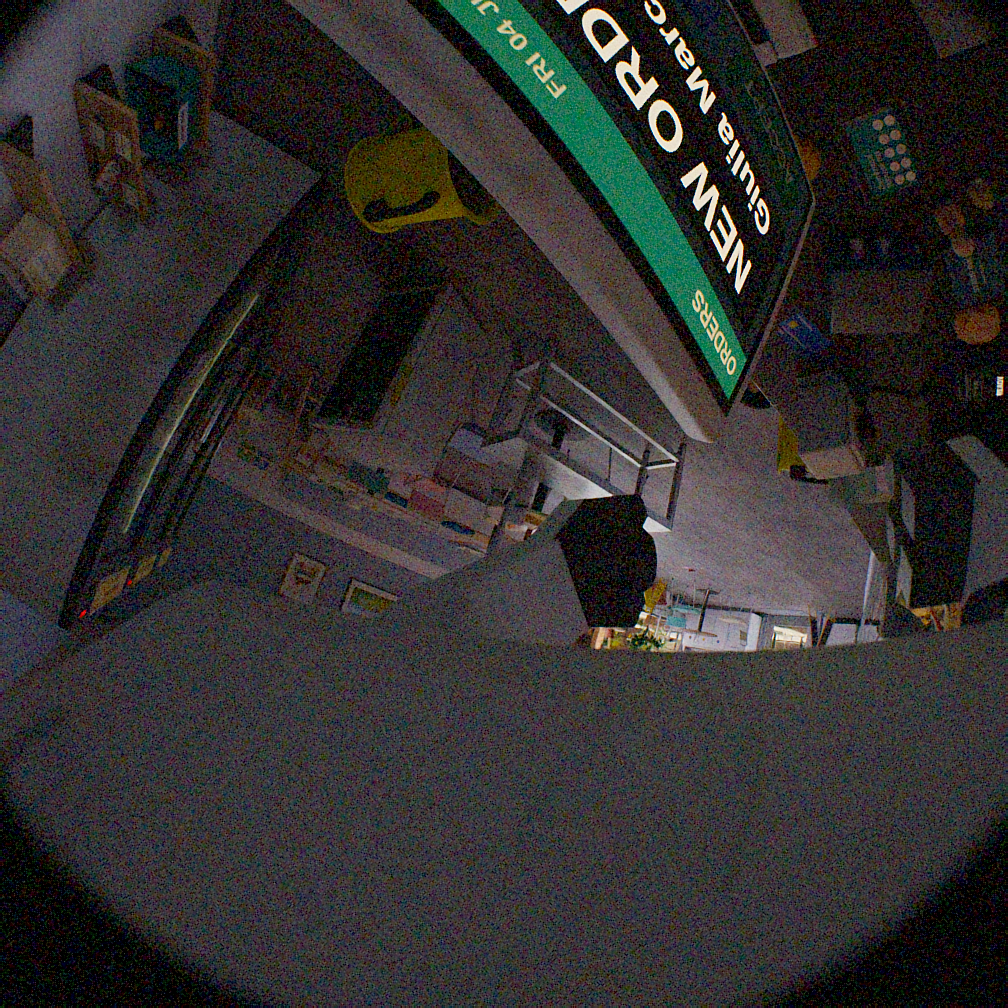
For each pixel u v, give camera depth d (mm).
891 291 360
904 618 1046
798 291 476
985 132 194
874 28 186
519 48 90
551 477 2337
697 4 118
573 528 68
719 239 153
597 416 2825
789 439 1771
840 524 3031
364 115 1332
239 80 1224
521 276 1914
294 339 3209
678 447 2772
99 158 810
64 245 779
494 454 2298
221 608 54
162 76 752
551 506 4974
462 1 77
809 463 586
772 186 173
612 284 130
